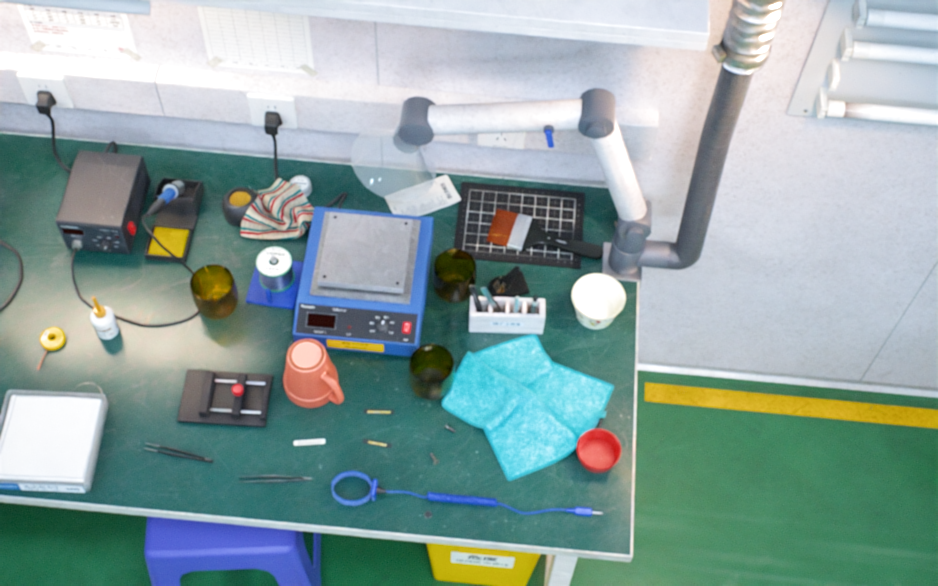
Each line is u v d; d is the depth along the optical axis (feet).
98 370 7.239
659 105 7.433
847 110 7.053
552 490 6.949
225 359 7.305
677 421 9.915
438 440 7.083
